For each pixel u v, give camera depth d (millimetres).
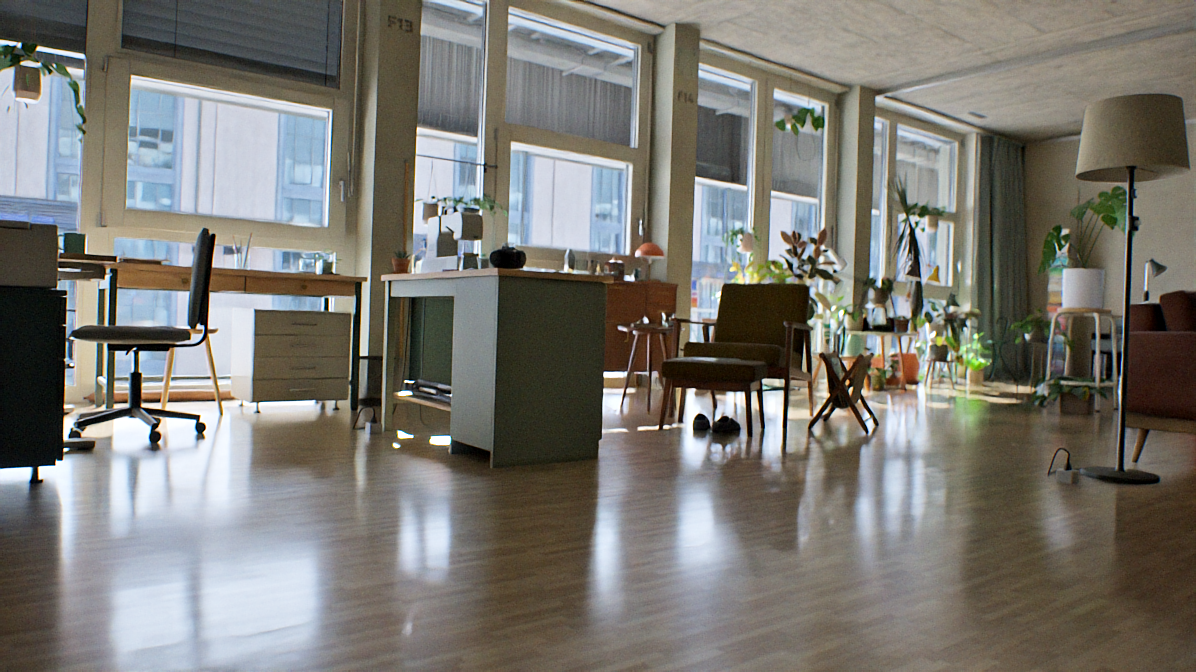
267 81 5041
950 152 9956
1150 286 9230
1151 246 9229
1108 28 6408
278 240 5112
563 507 2418
